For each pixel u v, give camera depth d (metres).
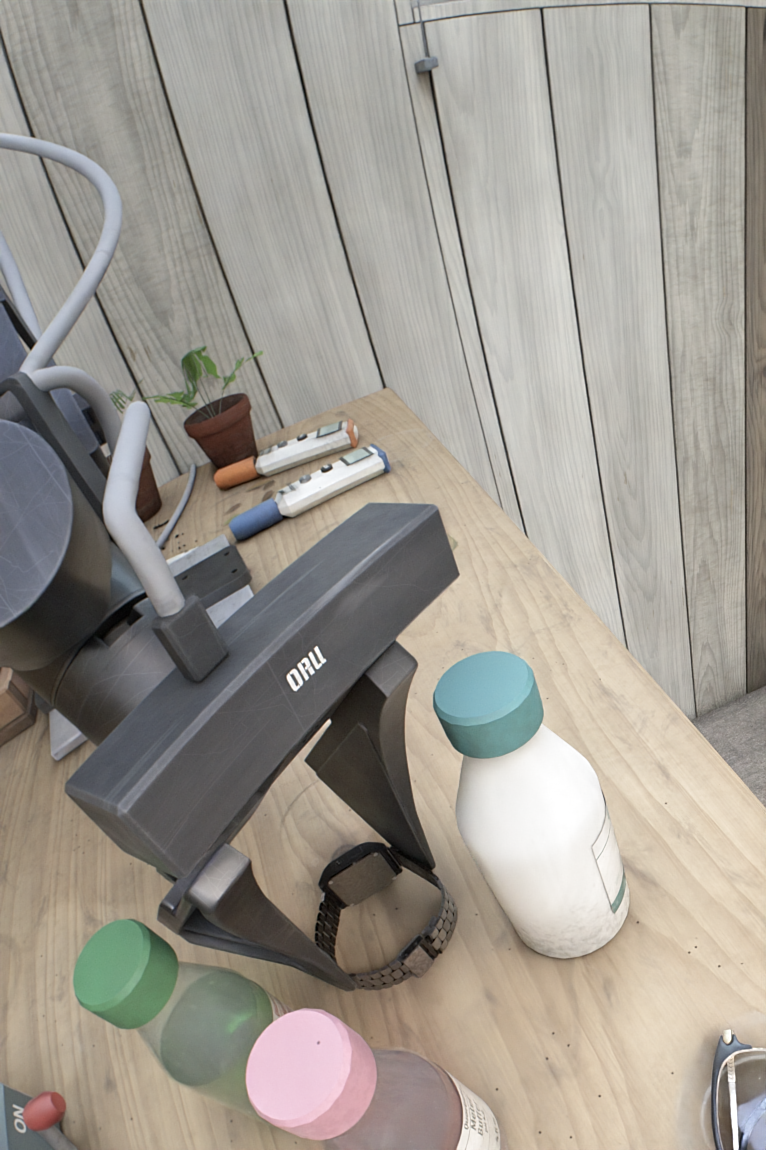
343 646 0.165
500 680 0.205
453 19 0.425
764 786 1.495
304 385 0.663
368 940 0.312
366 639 0.172
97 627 0.167
